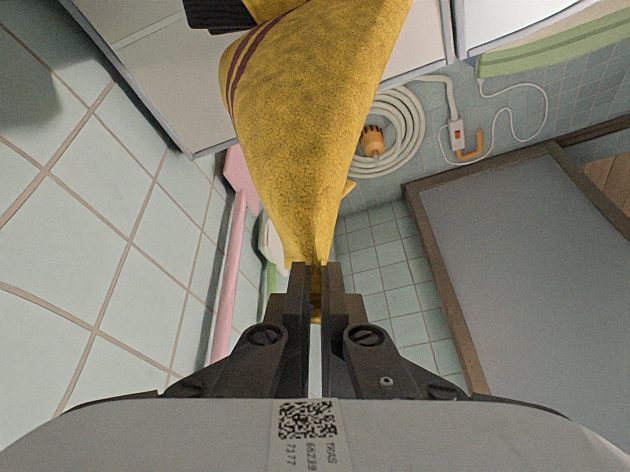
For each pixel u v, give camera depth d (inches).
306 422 2.18
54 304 10.86
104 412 2.31
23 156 11.32
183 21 14.50
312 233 5.48
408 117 45.32
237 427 2.16
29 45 12.95
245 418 2.24
